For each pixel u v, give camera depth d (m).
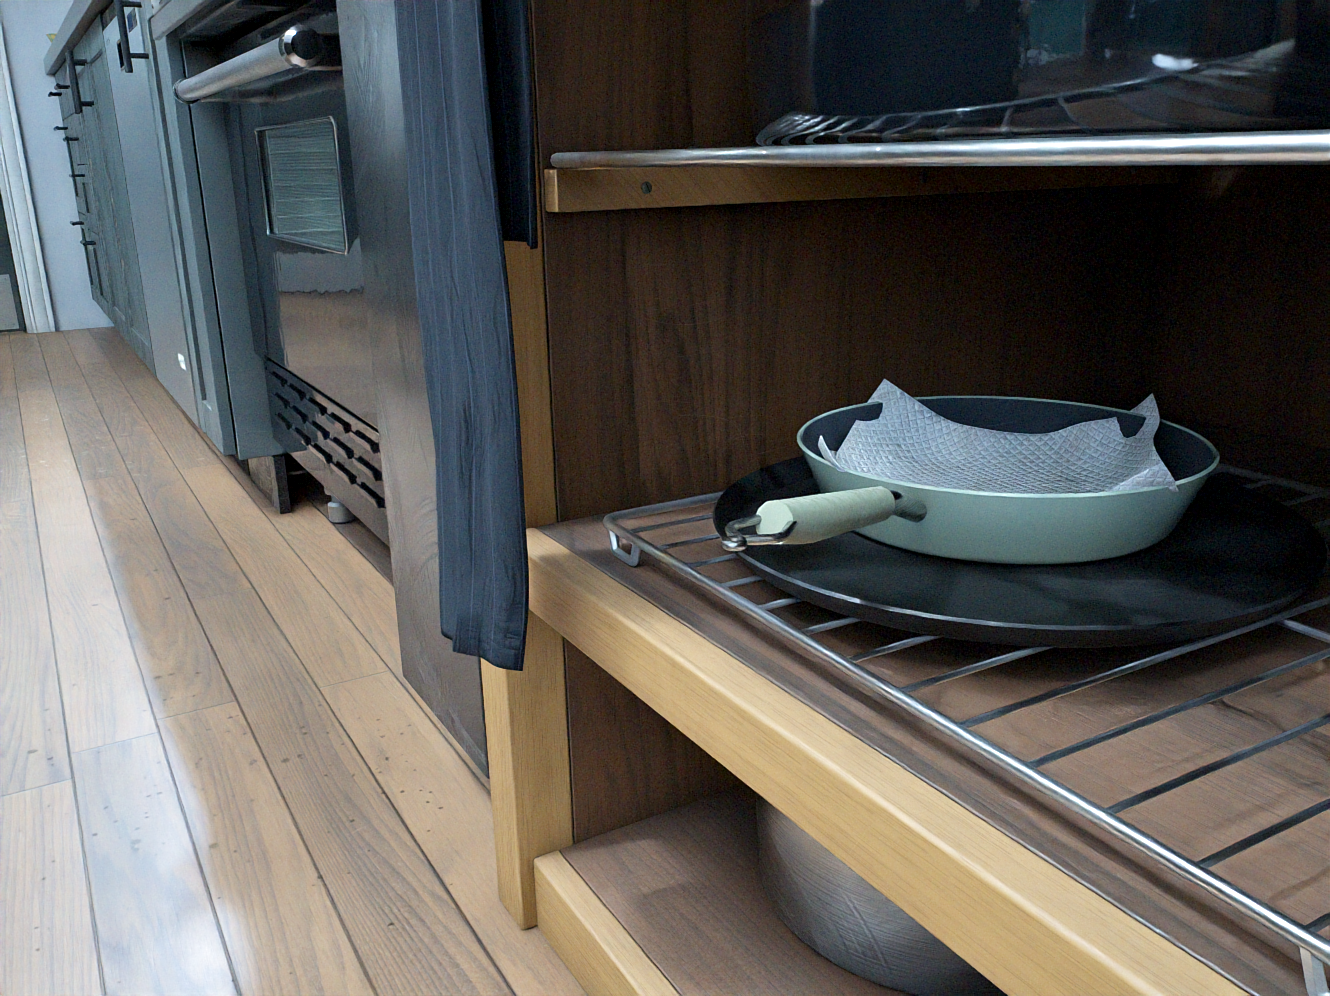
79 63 2.767
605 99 0.720
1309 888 0.379
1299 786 0.439
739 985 0.702
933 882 0.414
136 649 1.359
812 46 0.536
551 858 0.833
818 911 0.711
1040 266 0.956
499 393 0.566
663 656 0.574
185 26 1.532
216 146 1.686
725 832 0.861
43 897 0.900
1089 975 0.354
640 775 0.868
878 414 0.781
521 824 0.823
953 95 0.473
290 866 0.933
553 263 0.729
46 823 1.002
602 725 0.838
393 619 1.431
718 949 0.734
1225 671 0.536
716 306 0.800
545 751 0.818
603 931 0.753
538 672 0.798
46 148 3.890
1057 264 0.966
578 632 0.666
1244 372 0.972
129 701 1.227
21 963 0.826
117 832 0.986
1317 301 0.908
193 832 0.984
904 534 0.614
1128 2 0.422
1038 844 0.406
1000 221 0.920
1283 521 0.642
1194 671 0.536
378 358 0.927
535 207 0.539
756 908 0.773
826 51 0.526
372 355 0.942
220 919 0.869
